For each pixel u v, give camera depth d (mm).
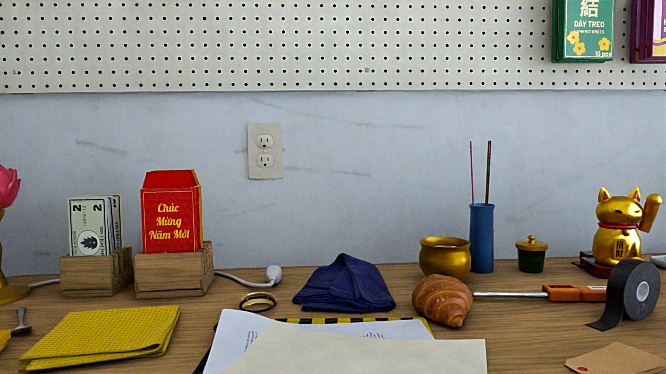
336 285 682
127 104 865
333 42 862
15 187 719
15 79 825
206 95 875
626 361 480
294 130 894
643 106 944
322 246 922
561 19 837
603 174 952
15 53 820
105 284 729
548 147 937
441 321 589
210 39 844
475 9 876
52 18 819
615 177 955
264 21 848
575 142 941
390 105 904
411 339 553
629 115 944
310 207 912
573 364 482
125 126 869
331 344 542
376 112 903
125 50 835
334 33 860
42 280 827
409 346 532
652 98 944
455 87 888
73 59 829
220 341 534
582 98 933
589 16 837
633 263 597
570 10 831
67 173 869
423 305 616
